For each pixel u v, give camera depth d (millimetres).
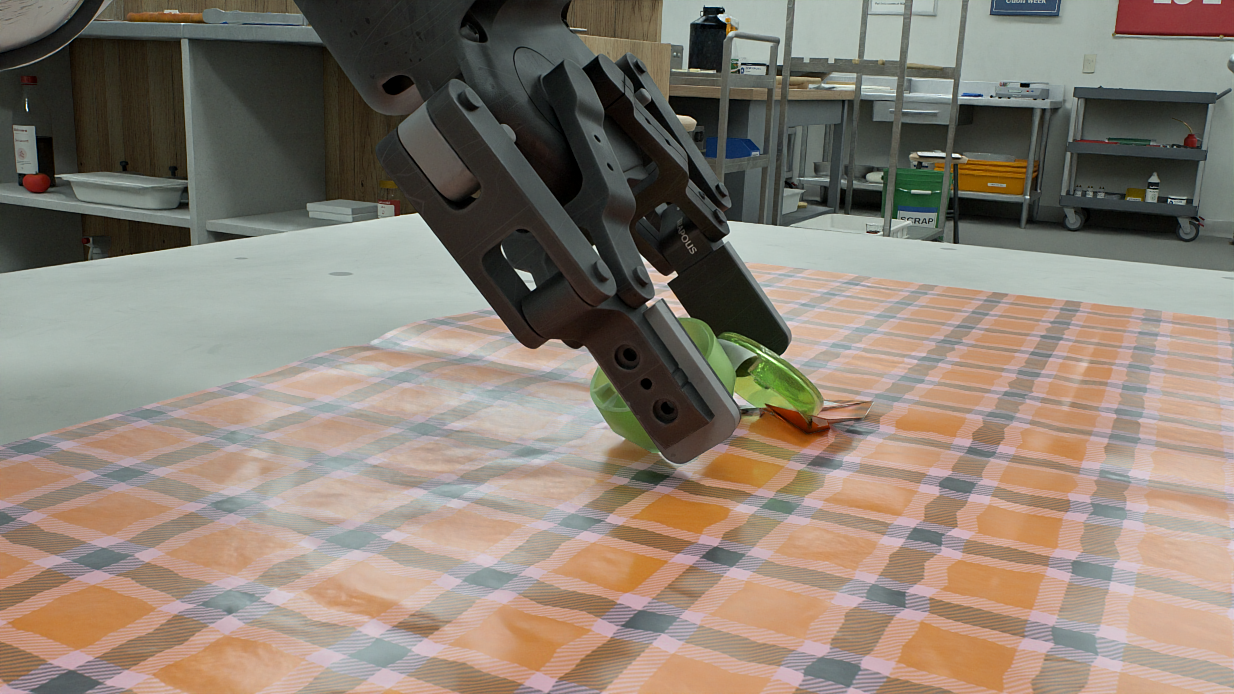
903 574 236
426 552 238
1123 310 534
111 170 3019
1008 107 7476
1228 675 201
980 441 325
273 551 235
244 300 479
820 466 299
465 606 215
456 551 239
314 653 195
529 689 187
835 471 295
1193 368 427
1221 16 6820
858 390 370
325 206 2467
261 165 2504
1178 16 6921
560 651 200
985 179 7115
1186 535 259
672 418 276
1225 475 304
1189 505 276
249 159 2470
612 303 265
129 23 2335
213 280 519
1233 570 243
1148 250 6289
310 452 295
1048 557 247
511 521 256
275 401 337
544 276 281
